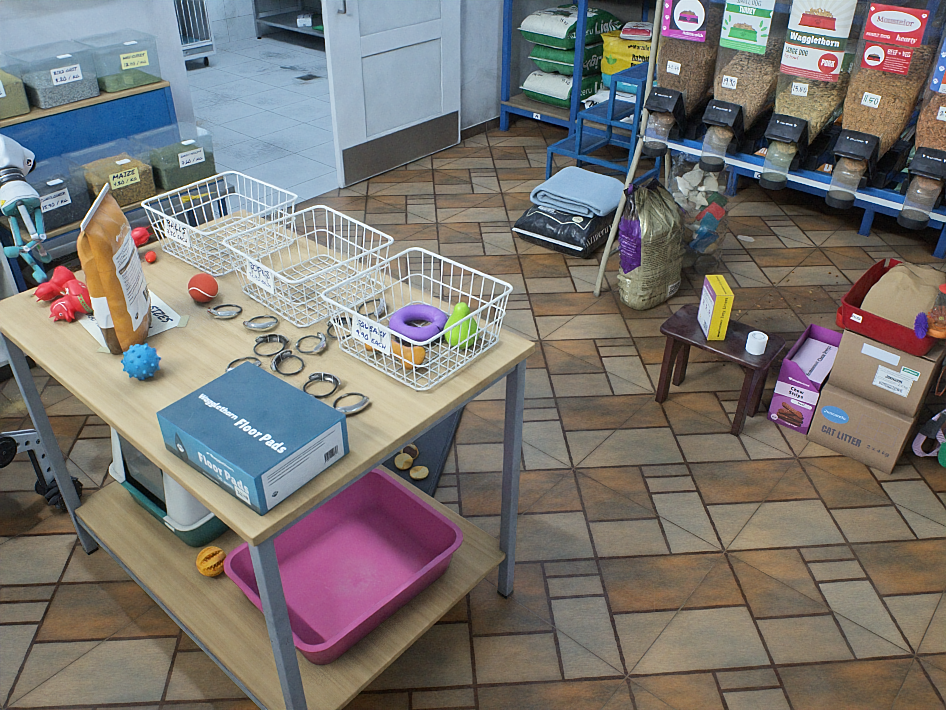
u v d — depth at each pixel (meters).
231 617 1.766
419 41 4.234
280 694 1.610
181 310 1.697
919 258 3.616
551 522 2.242
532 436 2.554
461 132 4.845
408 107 4.372
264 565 1.226
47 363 1.529
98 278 1.453
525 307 3.224
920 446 2.373
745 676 1.837
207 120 5.195
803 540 2.188
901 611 1.989
